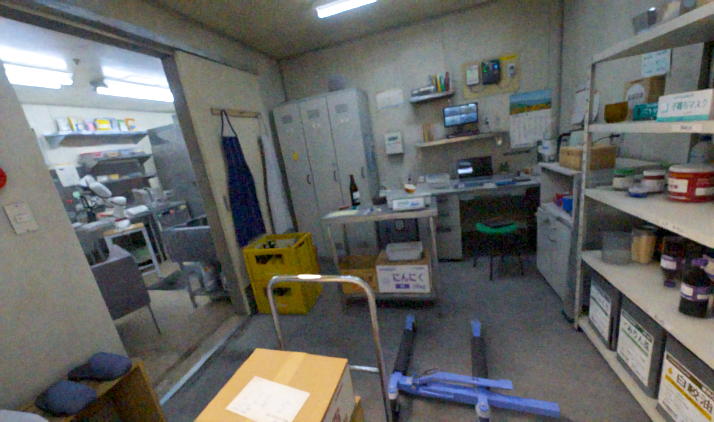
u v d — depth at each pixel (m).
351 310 2.240
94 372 1.155
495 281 2.320
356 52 3.017
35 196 1.193
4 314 1.083
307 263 2.381
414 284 2.001
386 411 1.039
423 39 2.821
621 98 1.821
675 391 1.008
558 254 1.908
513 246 2.894
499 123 2.854
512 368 1.492
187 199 4.695
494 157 2.954
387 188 3.350
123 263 2.120
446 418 1.290
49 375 1.191
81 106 3.842
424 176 3.197
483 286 2.277
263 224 2.575
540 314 1.857
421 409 1.351
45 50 2.185
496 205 3.039
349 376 0.808
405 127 3.102
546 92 2.677
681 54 1.372
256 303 2.469
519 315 1.880
